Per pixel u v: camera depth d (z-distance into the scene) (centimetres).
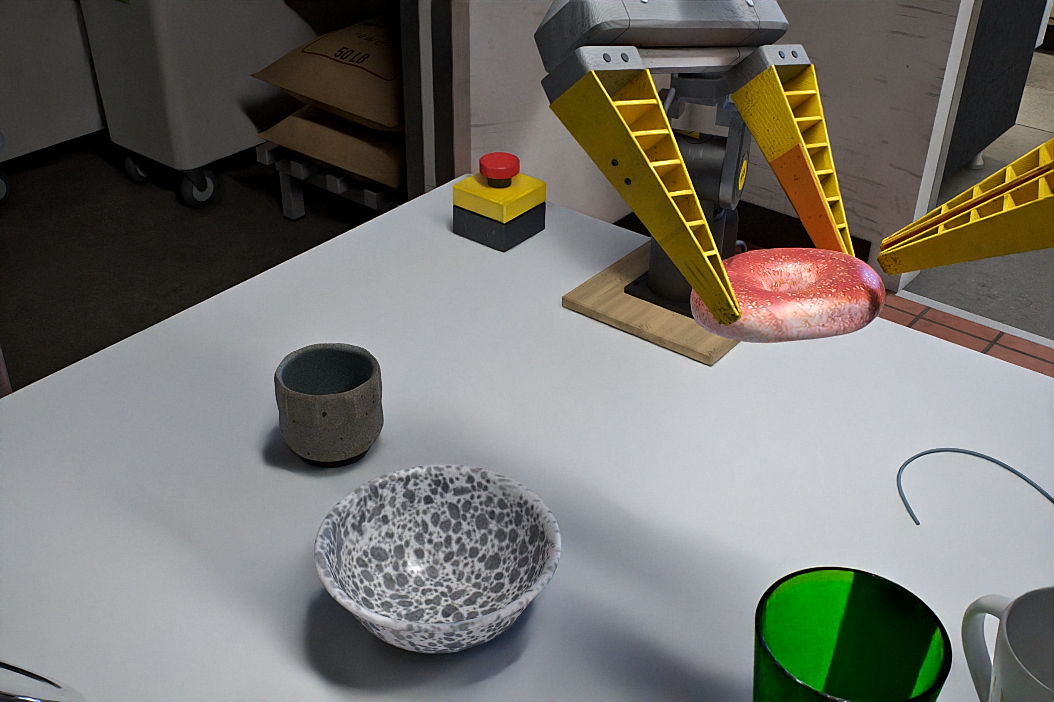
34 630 75.6
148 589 78.7
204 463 89.9
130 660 73.6
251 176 313.5
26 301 257.8
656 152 55.3
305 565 80.8
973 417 96.7
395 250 119.0
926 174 254.2
